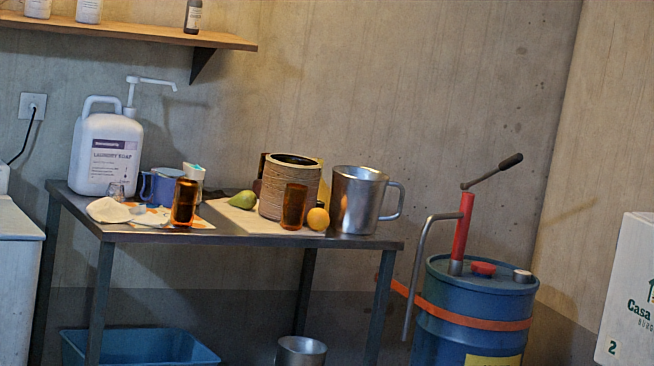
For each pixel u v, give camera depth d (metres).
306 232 4.257
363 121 4.858
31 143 4.359
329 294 4.968
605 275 4.960
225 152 4.657
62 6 4.297
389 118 4.901
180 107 4.547
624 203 4.892
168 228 4.061
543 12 5.075
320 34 4.704
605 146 4.993
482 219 5.179
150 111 4.505
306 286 4.839
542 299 5.260
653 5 4.813
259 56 4.626
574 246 5.114
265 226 4.246
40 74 4.318
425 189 5.038
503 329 4.717
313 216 4.263
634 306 3.808
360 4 4.743
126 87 4.450
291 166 4.266
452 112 5.009
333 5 4.699
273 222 4.308
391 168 4.954
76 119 4.404
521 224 5.263
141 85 4.471
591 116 5.067
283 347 4.557
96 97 4.245
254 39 4.603
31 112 4.329
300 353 4.533
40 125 4.358
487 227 5.198
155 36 4.236
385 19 4.799
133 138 4.271
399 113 4.913
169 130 4.550
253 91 4.647
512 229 5.250
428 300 4.798
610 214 4.952
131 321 4.656
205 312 4.769
